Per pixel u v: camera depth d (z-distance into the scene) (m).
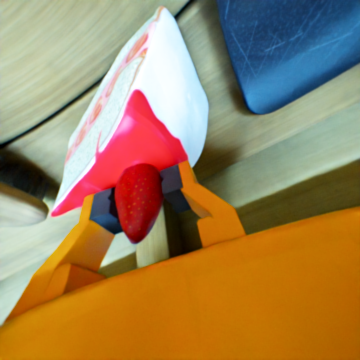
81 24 0.104
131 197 0.080
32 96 0.124
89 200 0.092
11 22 0.104
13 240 0.238
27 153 0.152
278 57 0.115
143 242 0.225
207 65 0.127
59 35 0.106
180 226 0.257
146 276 0.053
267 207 0.215
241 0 0.094
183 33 0.112
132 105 0.075
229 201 0.240
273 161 0.238
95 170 0.090
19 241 0.242
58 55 0.111
